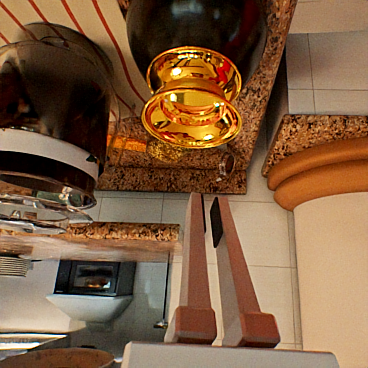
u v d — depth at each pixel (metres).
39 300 4.236
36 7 0.396
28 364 0.916
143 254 0.845
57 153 0.364
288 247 0.843
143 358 0.084
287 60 0.705
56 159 0.362
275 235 0.856
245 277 0.132
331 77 0.685
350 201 0.684
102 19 0.406
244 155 0.802
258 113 0.609
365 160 0.651
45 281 4.322
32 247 0.771
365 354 0.584
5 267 0.964
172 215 0.885
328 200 0.714
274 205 0.886
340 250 0.665
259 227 0.865
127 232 0.567
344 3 0.491
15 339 4.018
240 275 0.132
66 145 0.376
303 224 0.769
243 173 0.898
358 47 0.712
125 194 0.912
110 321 4.088
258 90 0.539
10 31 0.436
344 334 0.615
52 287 4.291
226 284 0.137
